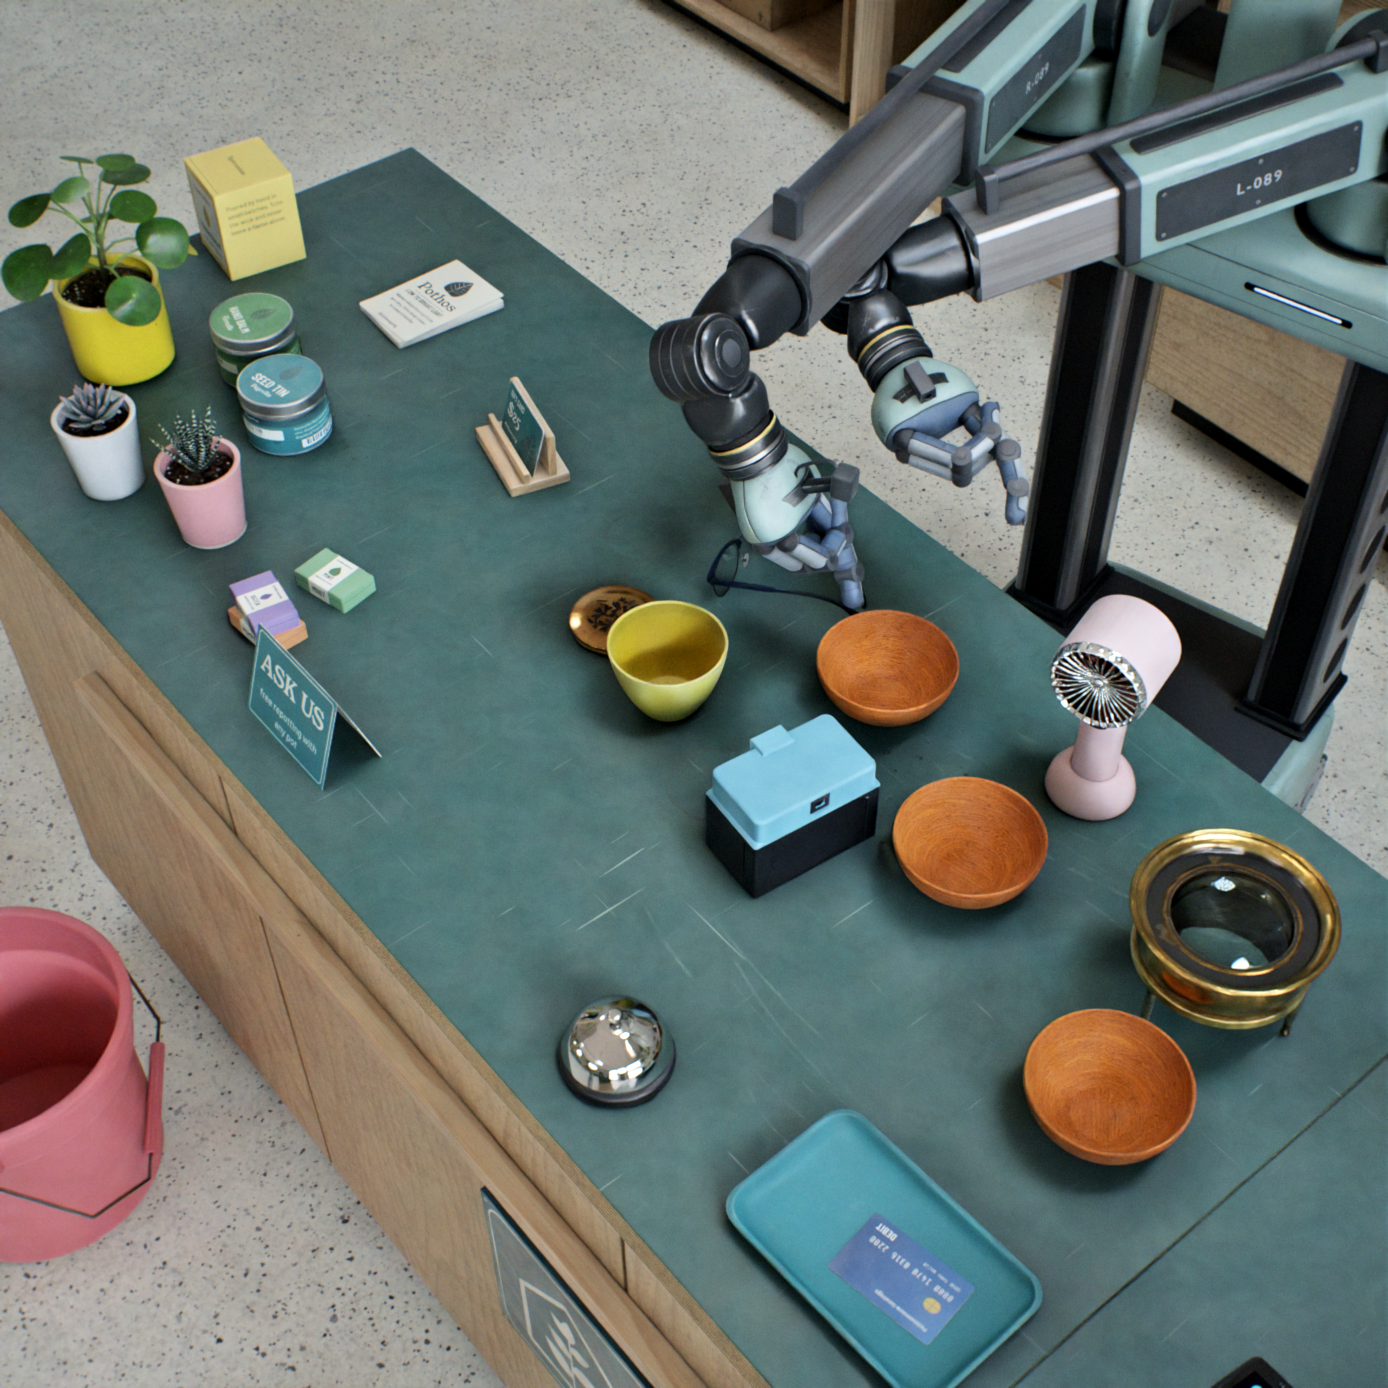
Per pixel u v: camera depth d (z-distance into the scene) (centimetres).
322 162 387.9
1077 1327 129.3
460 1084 162.7
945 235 164.5
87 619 176.3
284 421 185.1
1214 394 316.4
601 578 177.3
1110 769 157.1
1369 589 308.6
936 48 164.1
